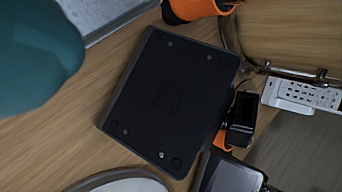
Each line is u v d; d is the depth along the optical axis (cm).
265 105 52.4
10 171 18.7
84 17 18.8
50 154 20.7
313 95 45.6
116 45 22.0
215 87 18.0
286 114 61.3
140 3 22.0
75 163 22.7
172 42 20.7
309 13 22.9
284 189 46.2
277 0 24.9
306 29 24.0
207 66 18.7
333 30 22.1
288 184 46.7
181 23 25.3
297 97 47.5
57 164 21.4
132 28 22.7
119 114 20.7
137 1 21.8
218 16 31.2
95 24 19.6
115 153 25.9
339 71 25.7
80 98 21.1
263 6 26.4
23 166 19.3
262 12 26.8
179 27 27.0
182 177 17.2
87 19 19.1
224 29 32.0
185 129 18.0
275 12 25.6
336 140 50.6
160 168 18.0
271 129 59.1
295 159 50.4
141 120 19.7
